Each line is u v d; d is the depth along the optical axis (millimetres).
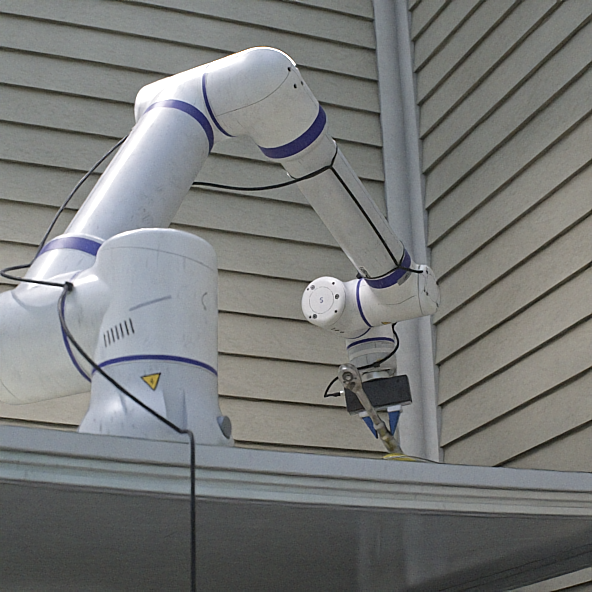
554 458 2516
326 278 2386
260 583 2246
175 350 1449
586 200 2515
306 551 1921
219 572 2111
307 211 3182
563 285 2577
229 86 1966
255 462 1401
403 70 3436
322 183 2108
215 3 3309
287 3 3414
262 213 3124
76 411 2740
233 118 1989
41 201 2890
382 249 2237
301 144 2029
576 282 2528
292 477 1424
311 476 1433
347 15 3483
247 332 2985
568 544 1967
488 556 2037
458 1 3188
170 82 2037
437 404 3023
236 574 2136
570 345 2517
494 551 1991
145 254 1488
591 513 1573
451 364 3002
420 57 3360
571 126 2597
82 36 3110
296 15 3404
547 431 2547
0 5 3041
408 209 3290
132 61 3133
